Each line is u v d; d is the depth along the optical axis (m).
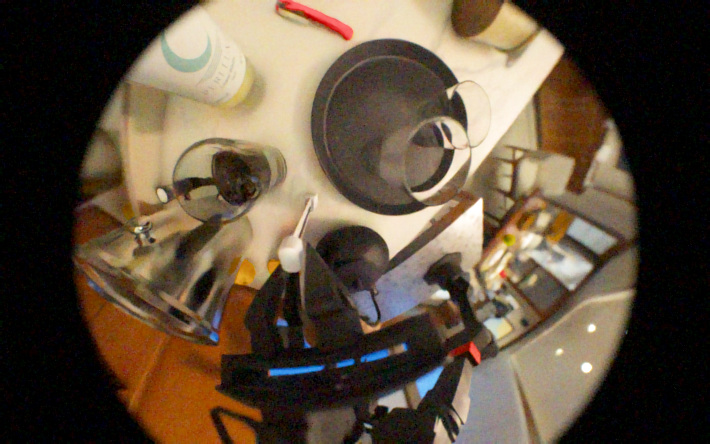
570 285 1.375
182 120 0.082
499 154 1.018
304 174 0.196
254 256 0.273
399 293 0.564
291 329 0.080
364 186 0.224
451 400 0.064
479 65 0.091
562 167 0.433
